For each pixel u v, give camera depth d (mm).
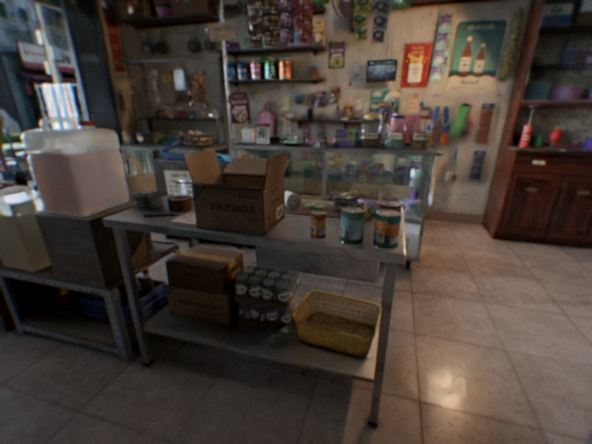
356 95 3345
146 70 3933
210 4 3369
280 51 3339
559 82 2820
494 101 3016
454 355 1573
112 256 1396
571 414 1268
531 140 2948
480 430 1202
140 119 3976
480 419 1245
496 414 1266
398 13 2994
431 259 2602
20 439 1162
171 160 2684
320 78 3268
